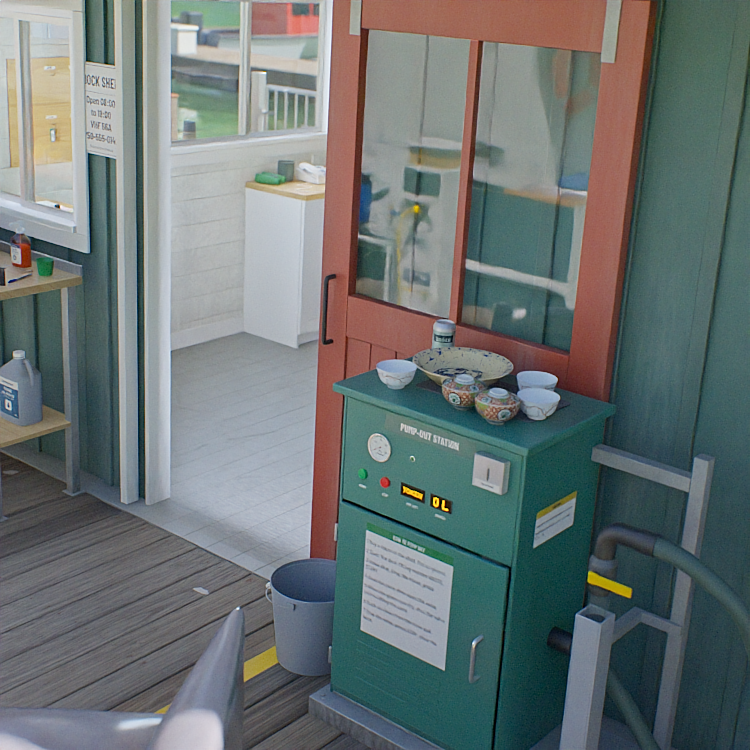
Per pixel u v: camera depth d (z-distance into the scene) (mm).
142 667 3793
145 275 4599
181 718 2392
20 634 3932
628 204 3204
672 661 3233
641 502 3445
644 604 3511
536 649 3284
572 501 3236
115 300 4782
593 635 3012
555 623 3340
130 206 4526
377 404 3210
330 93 3754
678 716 3519
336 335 3956
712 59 3039
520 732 3333
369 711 3528
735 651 3332
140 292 4673
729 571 3313
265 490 5097
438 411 3137
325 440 4092
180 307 6781
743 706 3375
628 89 3117
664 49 3114
